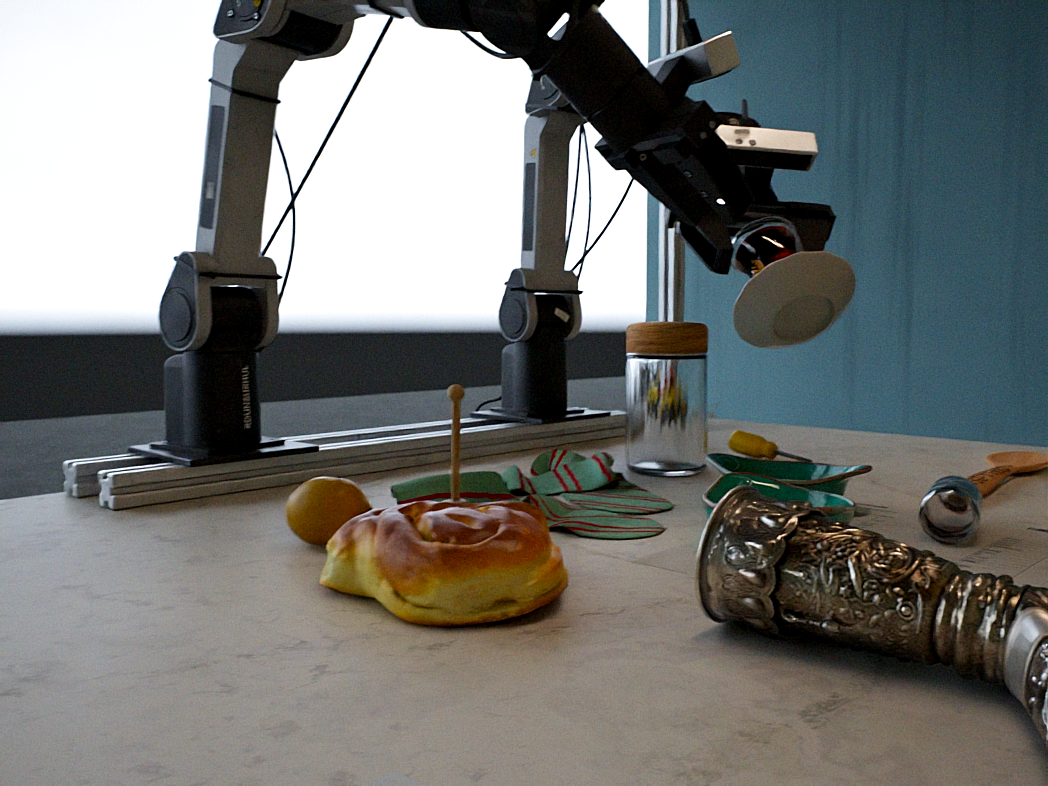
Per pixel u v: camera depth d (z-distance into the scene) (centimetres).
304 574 57.9
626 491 84.1
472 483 77.0
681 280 147.9
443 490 75.8
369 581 50.9
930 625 39.8
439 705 38.3
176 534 68.7
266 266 89.0
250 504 79.7
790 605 43.4
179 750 34.4
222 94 82.0
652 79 67.7
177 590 54.6
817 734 35.6
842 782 31.9
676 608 51.1
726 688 40.1
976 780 32.1
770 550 43.7
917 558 41.4
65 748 34.6
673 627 47.9
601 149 76.1
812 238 80.7
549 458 93.6
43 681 40.9
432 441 101.1
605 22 65.8
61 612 50.5
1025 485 88.1
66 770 32.9
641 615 49.9
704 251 81.7
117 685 40.5
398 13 73.3
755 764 33.2
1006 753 34.1
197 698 39.1
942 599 39.8
